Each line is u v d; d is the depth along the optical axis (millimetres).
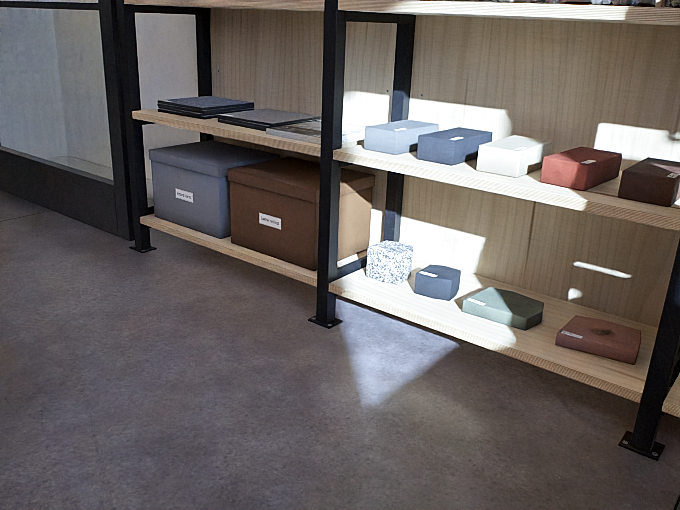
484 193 1774
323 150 1638
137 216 2249
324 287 1762
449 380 1546
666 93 1427
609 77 1493
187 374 1523
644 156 1490
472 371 1591
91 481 1163
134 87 2100
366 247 2013
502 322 1550
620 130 1508
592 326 1487
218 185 1992
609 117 1516
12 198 2851
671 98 1423
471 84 1714
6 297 1881
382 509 1128
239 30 2194
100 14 2103
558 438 1344
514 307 1565
